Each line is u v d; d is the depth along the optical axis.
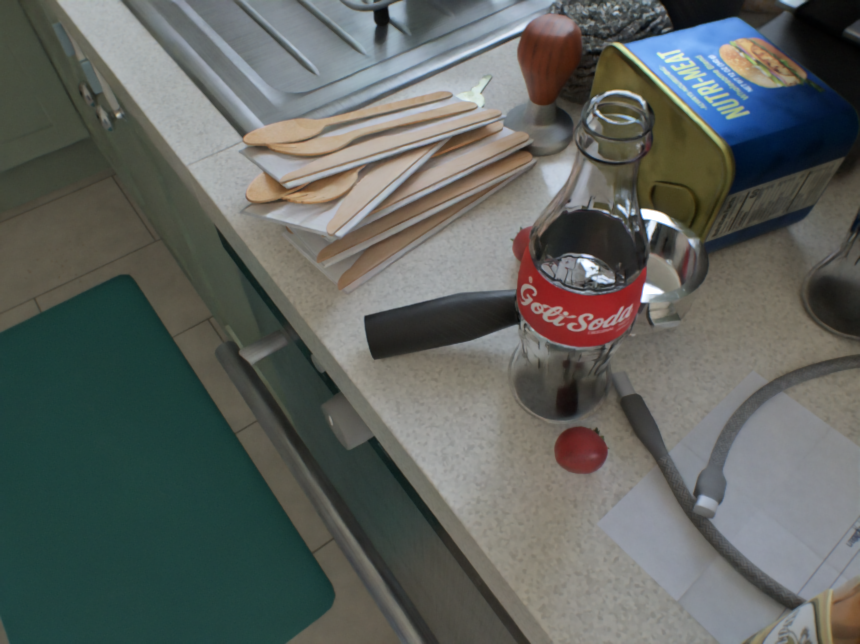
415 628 0.467
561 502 0.313
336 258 0.383
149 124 0.497
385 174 0.391
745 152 0.331
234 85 0.505
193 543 1.210
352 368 0.358
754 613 0.283
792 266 0.395
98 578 1.177
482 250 0.407
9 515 1.247
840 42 0.483
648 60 0.372
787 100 0.350
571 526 0.306
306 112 0.485
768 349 0.361
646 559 0.297
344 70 0.526
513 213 0.425
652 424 0.326
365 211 0.363
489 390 0.349
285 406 1.124
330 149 0.397
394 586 0.486
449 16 0.569
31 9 1.338
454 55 0.521
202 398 1.386
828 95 0.353
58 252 1.641
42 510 1.251
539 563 0.297
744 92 0.354
